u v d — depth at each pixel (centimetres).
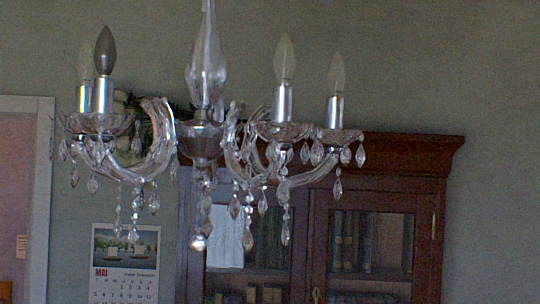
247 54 379.2
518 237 378.7
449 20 378.2
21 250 701.8
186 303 347.7
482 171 378.6
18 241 701.7
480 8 378.0
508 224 378.7
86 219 380.4
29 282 380.9
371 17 378.5
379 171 346.2
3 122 701.2
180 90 379.6
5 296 697.9
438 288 346.8
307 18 378.8
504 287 379.0
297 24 378.8
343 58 378.8
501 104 378.3
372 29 378.5
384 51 378.6
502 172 378.5
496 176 378.6
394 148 344.2
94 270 380.3
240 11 379.0
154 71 379.6
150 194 380.1
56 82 380.1
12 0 379.9
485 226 378.8
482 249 378.9
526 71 378.1
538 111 378.2
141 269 380.1
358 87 378.8
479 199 378.7
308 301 346.4
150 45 379.5
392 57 378.6
